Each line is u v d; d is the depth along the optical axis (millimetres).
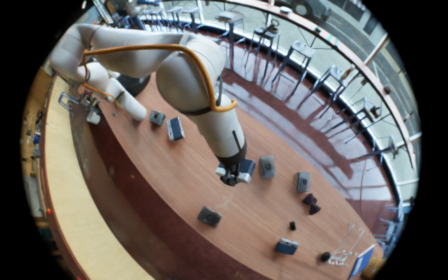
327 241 476
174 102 142
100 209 1606
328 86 1713
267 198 579
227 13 1358
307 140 1701
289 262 475
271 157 587
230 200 589
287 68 2046
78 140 2018
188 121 697
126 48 98
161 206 1605
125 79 726
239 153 273
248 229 548
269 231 537
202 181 618
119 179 1727
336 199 536
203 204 591
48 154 983
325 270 411
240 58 2143
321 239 487
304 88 1921
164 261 1385
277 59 2101
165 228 1525
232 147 245
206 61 121
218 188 606
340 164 1566
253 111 1853
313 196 547
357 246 406
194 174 628
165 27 2774
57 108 1752
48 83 1969
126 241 1464
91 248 861
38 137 933
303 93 1896
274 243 517
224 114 181
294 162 610
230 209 578
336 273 376
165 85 119
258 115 1834
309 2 1951
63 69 92
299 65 1867
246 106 1879
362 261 324
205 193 603
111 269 854
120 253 1268
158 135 690
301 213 544
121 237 1480
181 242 1468
